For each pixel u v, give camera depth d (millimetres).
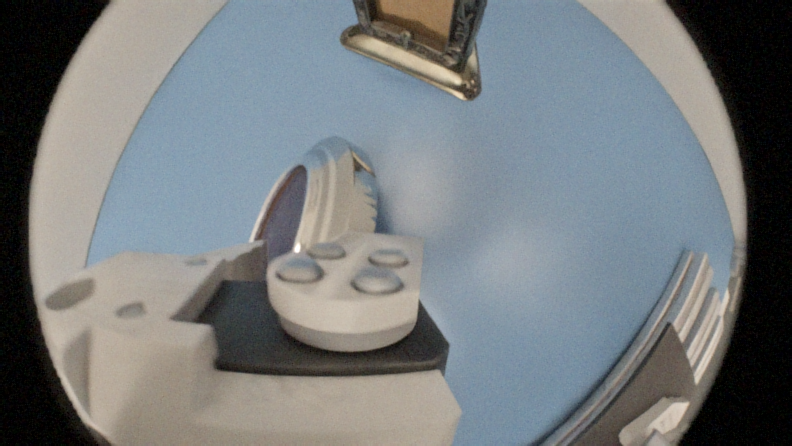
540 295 157
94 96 118
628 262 151
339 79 165
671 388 112
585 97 151
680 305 122
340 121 166
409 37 132
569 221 155
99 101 127
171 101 178
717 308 111
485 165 159
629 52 144
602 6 130
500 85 157
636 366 131
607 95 149
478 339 161
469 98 156
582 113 152
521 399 159
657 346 115
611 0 117
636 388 116
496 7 154
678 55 97
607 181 151
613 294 152
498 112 157
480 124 159
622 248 151
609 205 152
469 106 159
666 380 113
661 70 129
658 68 131
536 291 158
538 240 157
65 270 161
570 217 155
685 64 95
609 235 152
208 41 175
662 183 146
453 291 162
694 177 141
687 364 110
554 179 155
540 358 158
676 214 145
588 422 135
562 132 154
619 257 151
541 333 158
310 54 167
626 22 124
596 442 119
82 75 90
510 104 156
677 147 142
